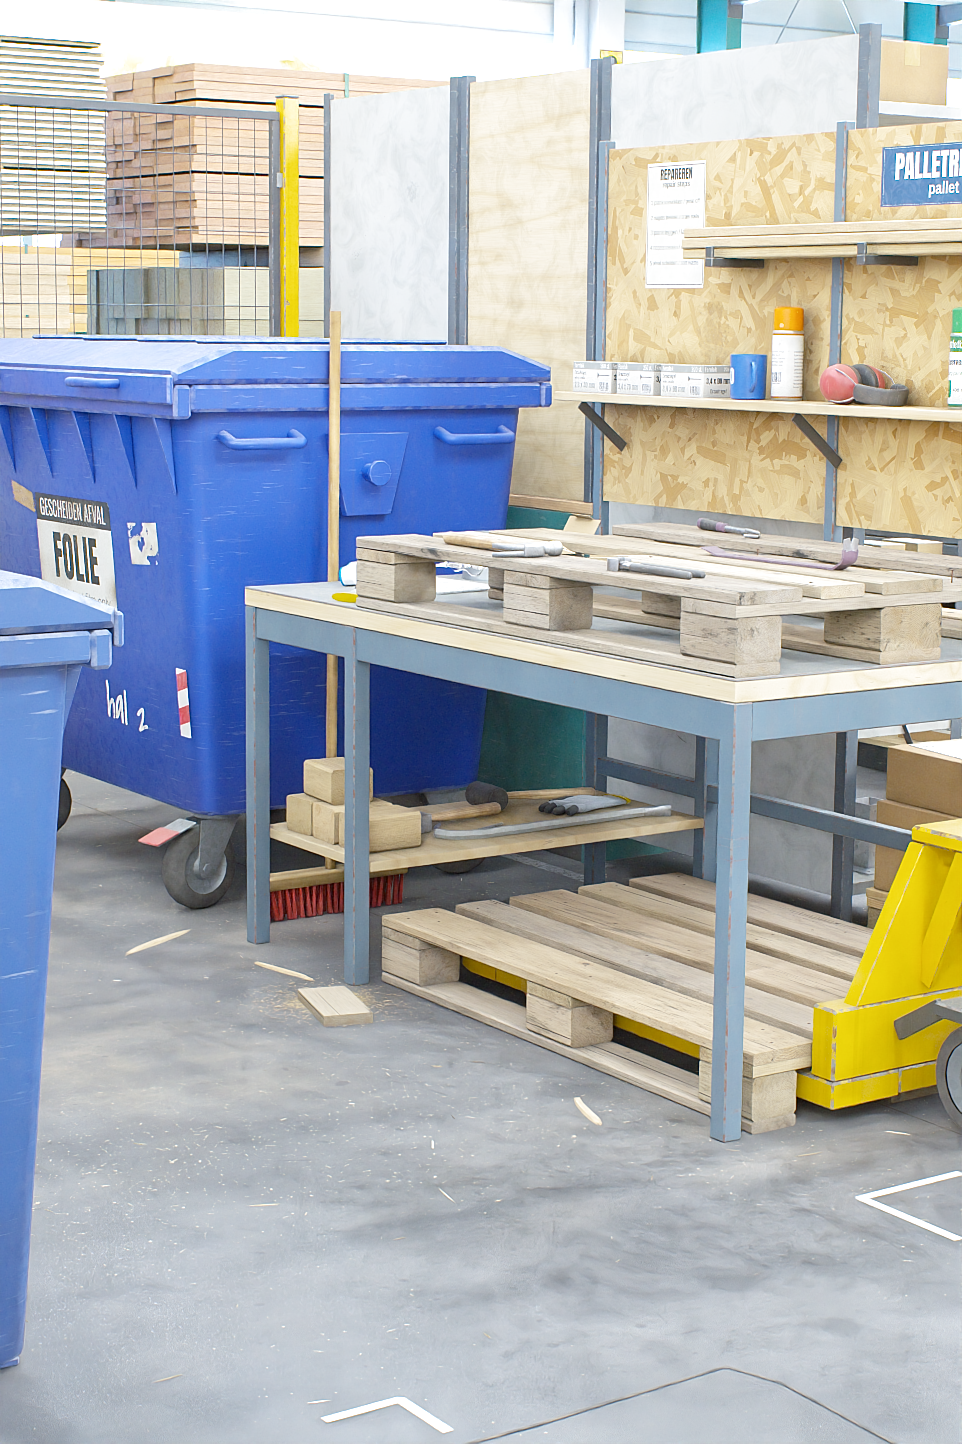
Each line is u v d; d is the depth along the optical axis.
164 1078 4.638
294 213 7.203
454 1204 3.995
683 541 5.308
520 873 6.384
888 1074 4.436
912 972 4.435
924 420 5.110
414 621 4.977
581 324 6.332
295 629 5.376
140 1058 4.762
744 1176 4.139
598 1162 4.201
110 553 6.037
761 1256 3.786
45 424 6.211
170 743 5.930
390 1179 4.107
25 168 8.159
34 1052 3.262
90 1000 5.161
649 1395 3.293
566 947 5.082
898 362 5.158
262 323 8.597
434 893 6.152
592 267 6.263
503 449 6.113
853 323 5.259
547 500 6.500
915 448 5.138
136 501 5.880
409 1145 4.277
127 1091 4.558
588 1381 3.334
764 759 5.879
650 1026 4.566
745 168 5.499
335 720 5.872
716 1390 3.310
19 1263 3.307
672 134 5.971
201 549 5.715
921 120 5.613
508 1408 3.249
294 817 5.571
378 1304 3.587
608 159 5.895
